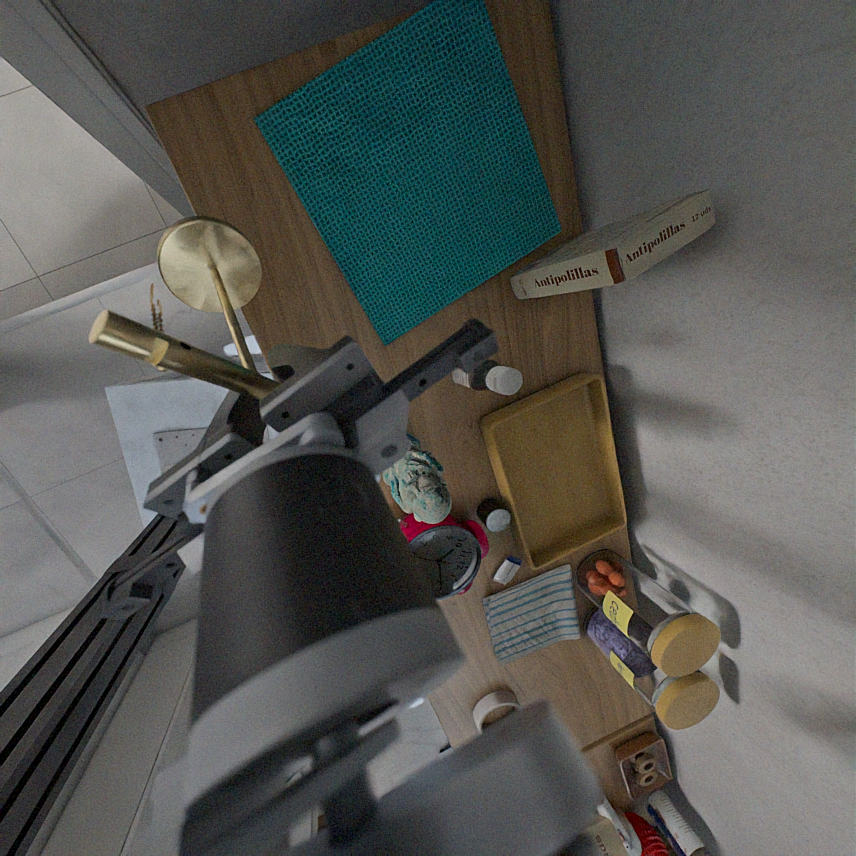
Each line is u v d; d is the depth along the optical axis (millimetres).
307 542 59
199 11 303
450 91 299
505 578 457
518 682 530
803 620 312
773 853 479
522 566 467
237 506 70
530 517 439
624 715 603
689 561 412
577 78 311
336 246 316
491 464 414
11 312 950
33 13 245
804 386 245
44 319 968
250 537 62
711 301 280
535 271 311
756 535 322
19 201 889
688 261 284
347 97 287
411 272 334
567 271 276
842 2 172
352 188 306
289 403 100
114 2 271
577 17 291
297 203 304
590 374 379
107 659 279
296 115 284
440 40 288
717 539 364
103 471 1108
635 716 610
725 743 483
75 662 267
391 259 327
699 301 288
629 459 440
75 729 240
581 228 355
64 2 258
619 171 308
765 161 219
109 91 327
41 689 240
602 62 286
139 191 928
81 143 880
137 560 375
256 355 1094
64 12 265
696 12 222
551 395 370
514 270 355
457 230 331
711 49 222
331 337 341
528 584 466
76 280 957
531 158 325
